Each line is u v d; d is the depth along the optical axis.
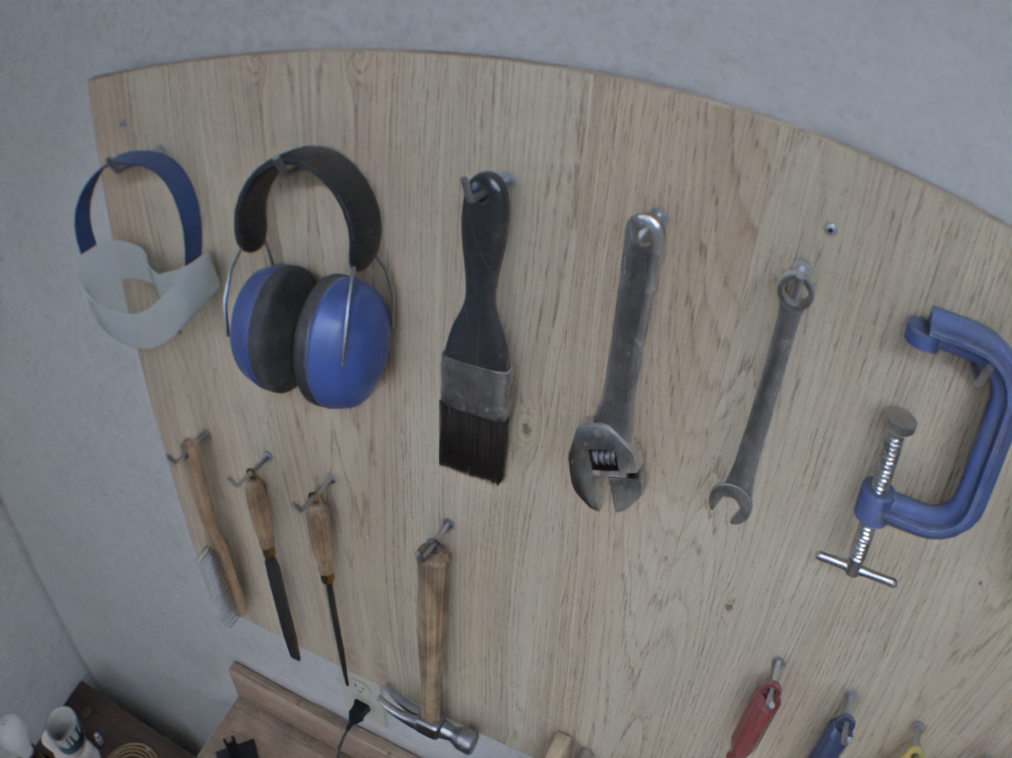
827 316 0.387
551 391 0.520
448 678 0.853
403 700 0.888
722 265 0.396
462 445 0.537
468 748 0.858
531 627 0.722
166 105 0.438
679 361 0.458
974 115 0.273
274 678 1.152
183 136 0.458
